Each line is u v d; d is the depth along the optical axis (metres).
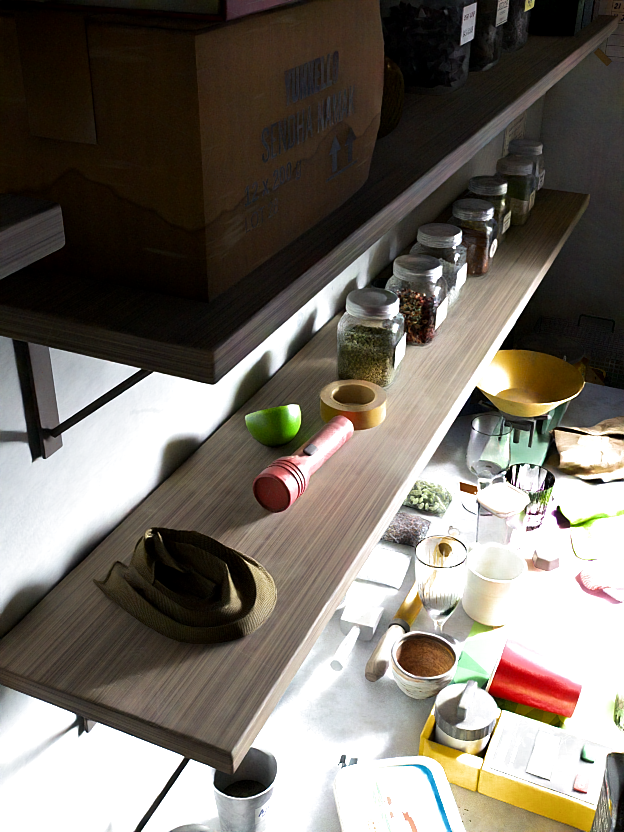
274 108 0.598
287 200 0.646
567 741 1.174
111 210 0.573
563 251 2.633
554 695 1.229
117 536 0.912
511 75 1.217
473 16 1.102
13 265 0.410
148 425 0.949
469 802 1.148
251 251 0.612
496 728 1.192
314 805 1.142
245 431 1.083
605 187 2.508
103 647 0.784
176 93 0.519
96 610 0.822
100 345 0.558
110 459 0.897
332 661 1.288
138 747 1.083
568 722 1.253
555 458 1.785
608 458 1.754
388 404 1.141
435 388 1.177
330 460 1.033
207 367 0.532
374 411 1.084
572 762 1.147
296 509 0.954
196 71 0.511
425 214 1.685
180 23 0.506
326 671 1.331
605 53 2.358
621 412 1.972
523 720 1.202
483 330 1.325
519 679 1.236
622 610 1.443
